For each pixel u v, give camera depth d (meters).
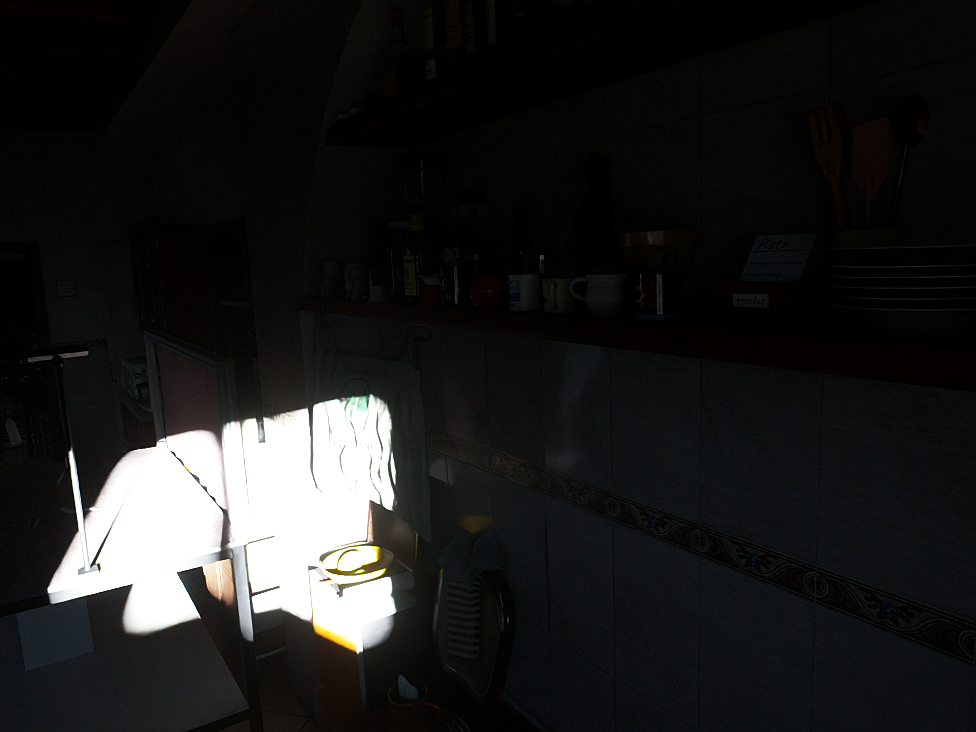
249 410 4.873
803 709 1.298
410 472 1.979
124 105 3.885
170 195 5.451
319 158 2.174
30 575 2.314
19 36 3.367
